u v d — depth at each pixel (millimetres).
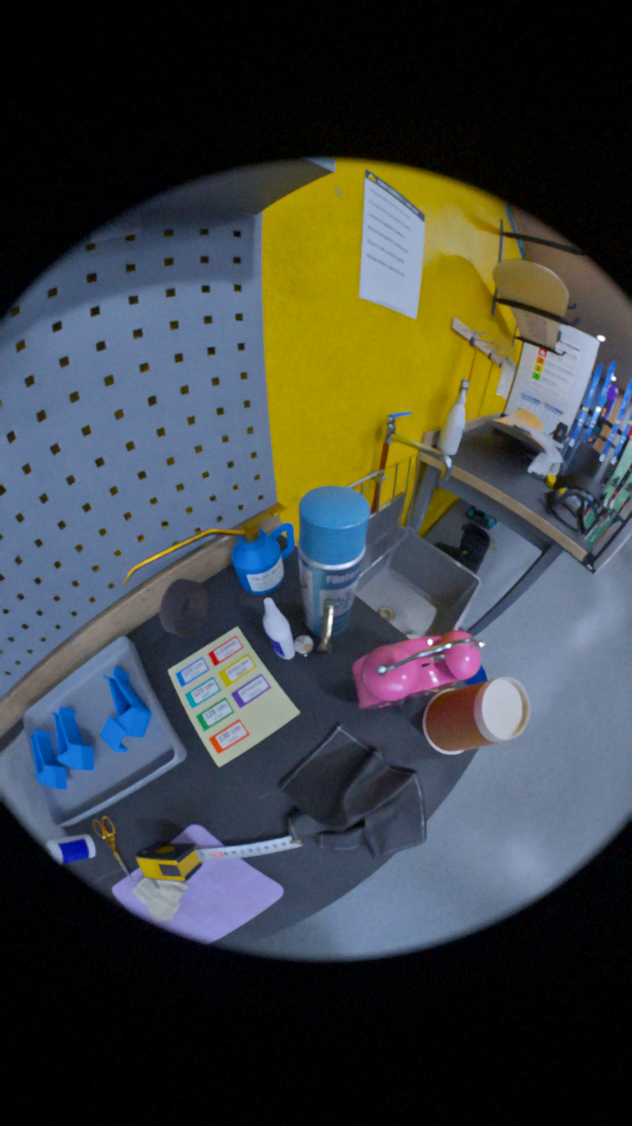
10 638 130
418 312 325
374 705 202
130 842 91
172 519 274
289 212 80
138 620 302
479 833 461
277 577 356
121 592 261
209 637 310
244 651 299
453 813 568
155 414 183
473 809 560
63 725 149
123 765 164
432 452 426
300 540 208
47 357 62
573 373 860
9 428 66
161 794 155
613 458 954
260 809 167
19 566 124
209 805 160
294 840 137
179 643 298
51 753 123
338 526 171
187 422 216
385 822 148
